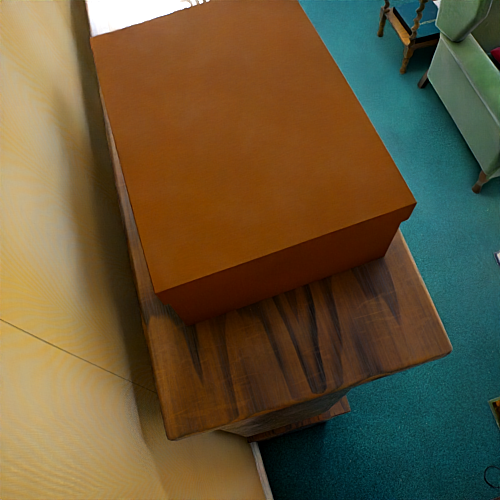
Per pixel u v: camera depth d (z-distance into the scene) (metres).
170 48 0.473
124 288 0.576
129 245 0.523
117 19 0.645
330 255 0.436
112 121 0.440
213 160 0.414
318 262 0.442
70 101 0.562
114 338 0.470
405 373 2.216
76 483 0.284
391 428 2.121
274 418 1.013
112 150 0.577
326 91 0.436
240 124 0.427
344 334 0.467
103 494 0.319
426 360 0.453
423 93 2.870
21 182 0.341
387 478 2.036
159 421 0.548
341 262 0.465
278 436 2.083
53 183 0.416
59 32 0.597
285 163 0.407
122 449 0.390
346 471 2.062
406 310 0.472
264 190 0.398
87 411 0.341
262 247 0.377
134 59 0.470
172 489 0.507
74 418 0.314
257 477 1.788
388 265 0.492
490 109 2.161
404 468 2.047
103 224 0.563
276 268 0.418
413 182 2.623
